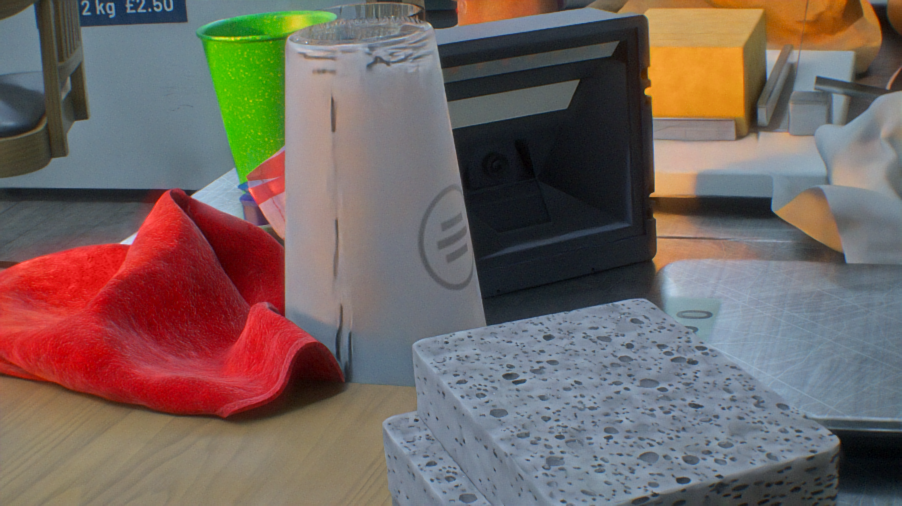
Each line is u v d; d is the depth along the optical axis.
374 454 0.533
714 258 0.765
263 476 0.522
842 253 0.758
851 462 0.541
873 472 0.532
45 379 0.616
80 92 3.189
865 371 0.573
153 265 0.640
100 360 0.588
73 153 4.403
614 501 0.318
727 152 0.870
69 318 0.611
